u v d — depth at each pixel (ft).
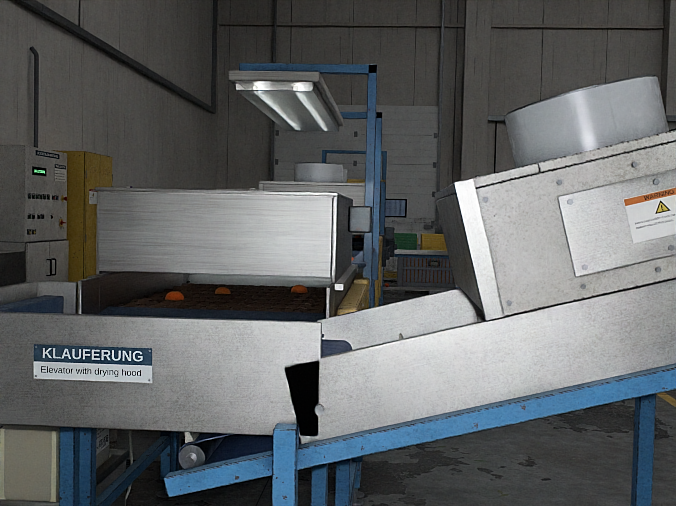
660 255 5.007
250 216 8.155
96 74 30.039
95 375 5.319
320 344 5.224
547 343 5.124
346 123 49.861
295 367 5.237
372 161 11.758
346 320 7.559
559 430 15.525
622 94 5.665
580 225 5.031
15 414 5.374
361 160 49.899
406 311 7.518
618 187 5.006
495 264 5.089
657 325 5.075
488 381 5.159
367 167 11.766
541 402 5.025
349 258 10.658
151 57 36.694
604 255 5.029
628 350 5.093
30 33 24.559
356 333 7.558
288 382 5.244
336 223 8.106
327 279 11.599
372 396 5.212
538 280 5.075
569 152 5.747
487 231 5.083
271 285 11.596
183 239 8.210
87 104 29.242
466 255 5.434
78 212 25.327
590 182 5.028
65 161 24.956
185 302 8.907
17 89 23.815
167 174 39.788
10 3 23.244
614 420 16.412
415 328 7.520
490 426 5.053
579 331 5.108
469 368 5.164
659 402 18.162
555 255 5.062
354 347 7.565
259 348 5.247
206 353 5.271
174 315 8.133
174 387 5.295
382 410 5.212
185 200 8.191
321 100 12.979
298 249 8.137
